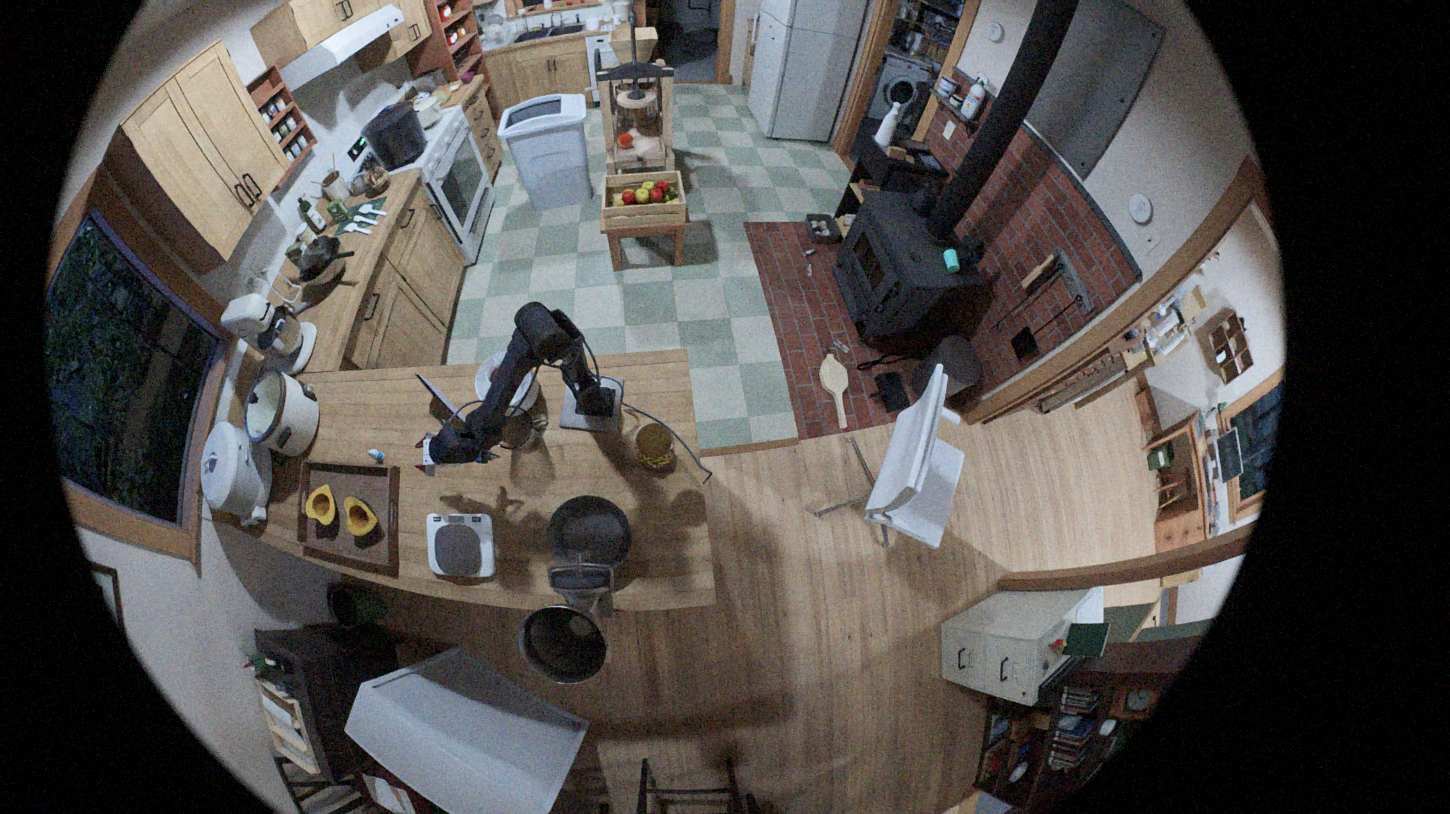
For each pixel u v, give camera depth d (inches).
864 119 141.28
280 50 28.76
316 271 43.65
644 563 30.83
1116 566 21.76
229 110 20.73
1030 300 50.48
